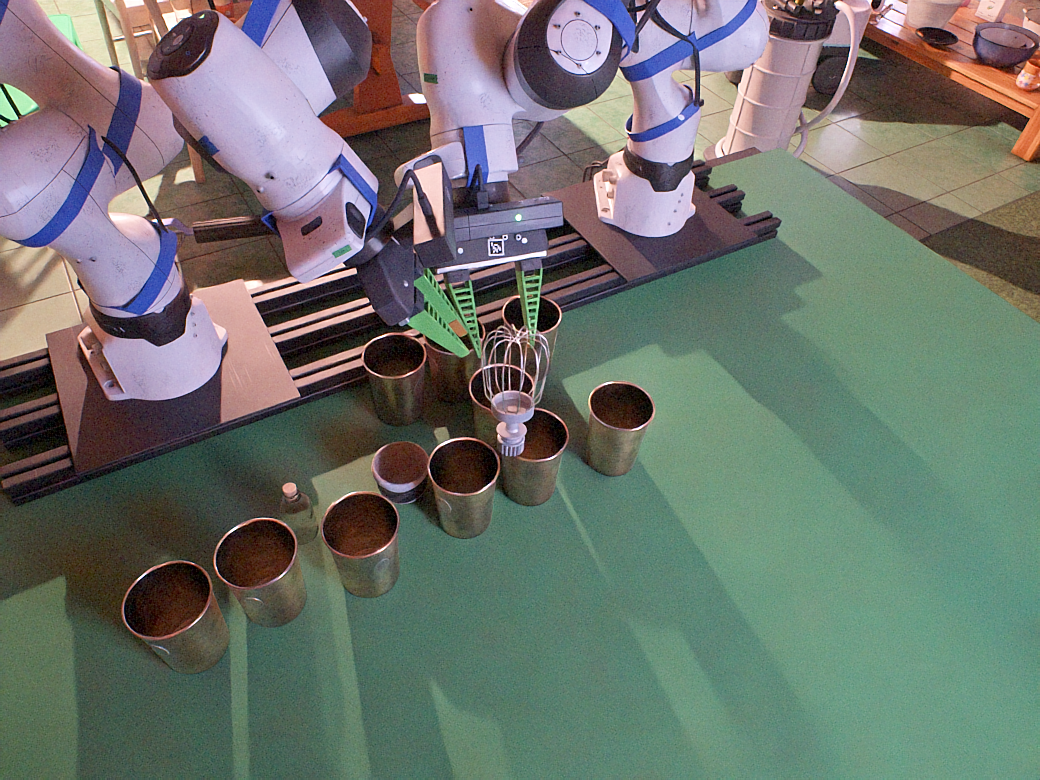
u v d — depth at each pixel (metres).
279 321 1.226
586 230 1.359
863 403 1.166
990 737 0.833
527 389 1.027
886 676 0.874
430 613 0.898
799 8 2.553
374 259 0.661
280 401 1.050
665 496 1.030
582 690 0.845
